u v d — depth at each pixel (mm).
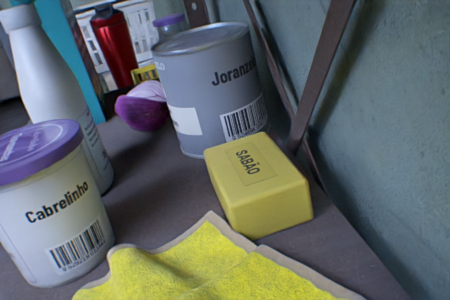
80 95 424
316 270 279
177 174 445
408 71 218
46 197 295
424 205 243
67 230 311
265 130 474
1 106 4989
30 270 319
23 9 381
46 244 307
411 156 241
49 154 287
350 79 291
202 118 438
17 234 301
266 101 590
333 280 268
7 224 297
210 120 438
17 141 322
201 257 313
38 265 315
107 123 647
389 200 287
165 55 419
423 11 191
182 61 413
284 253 300
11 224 296
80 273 327
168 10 2131
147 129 552
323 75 283
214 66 415
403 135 242
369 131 286
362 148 306
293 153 435
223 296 259
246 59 433
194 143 458
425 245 256
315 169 387
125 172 478
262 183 317
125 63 1104
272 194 306
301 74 397
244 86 436
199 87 423
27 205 291
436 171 220
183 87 428
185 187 417
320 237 307
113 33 1064
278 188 307
